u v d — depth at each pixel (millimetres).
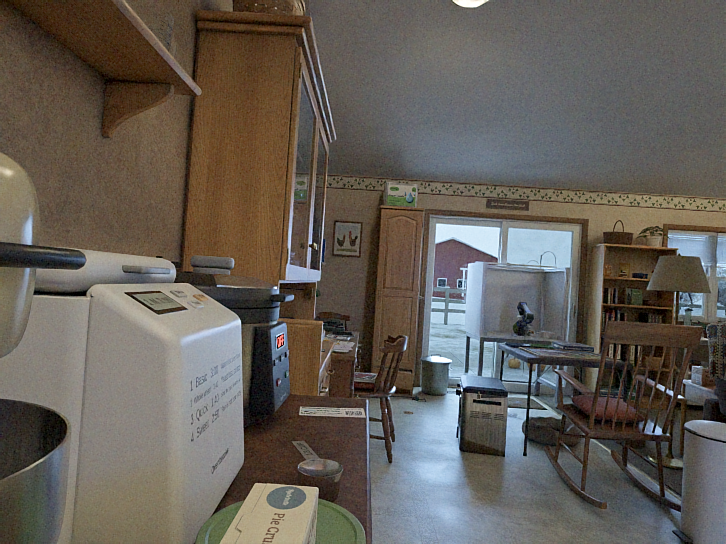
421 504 2540
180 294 554
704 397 3432
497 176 5330
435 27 3483
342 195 5502
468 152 4932
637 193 5466
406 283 4997
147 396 418
